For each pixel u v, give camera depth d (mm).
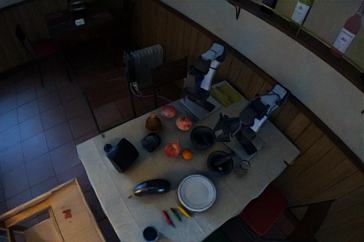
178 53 2094
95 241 783
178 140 1187
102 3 2599
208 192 991
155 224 869
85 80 2460
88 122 2056
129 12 2476
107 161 1037
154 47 2093
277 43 1117
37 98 2163
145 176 1017
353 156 938
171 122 1264
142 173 1025
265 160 1171
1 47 2011
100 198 904
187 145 1173
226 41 1462
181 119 1190
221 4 1328
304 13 816
